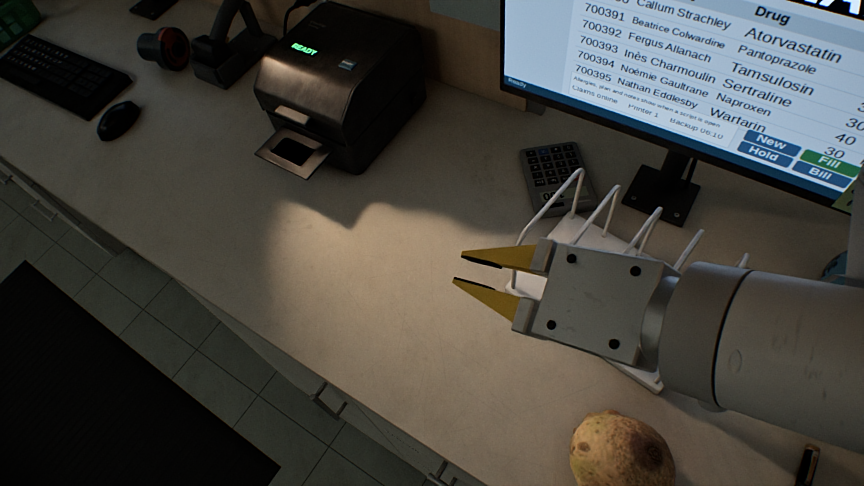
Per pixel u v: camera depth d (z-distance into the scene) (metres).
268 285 0.831
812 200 0.607
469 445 0.670
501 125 0.953
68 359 1.825
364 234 0.862
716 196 0.823
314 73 0.827
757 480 0.609
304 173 0.859
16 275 2.053
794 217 0.787
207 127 1.042
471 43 0.904
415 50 0.891
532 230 0.829
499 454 0.660
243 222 0.904
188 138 1.032
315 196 0.916
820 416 0.217
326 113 0.818
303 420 1.631
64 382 1.779
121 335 1.865
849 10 0.435
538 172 0.865
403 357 0.743
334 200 0.906
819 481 0.599
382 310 0.786
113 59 1.207
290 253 0.859
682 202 0.815
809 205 0.795
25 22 1.346
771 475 0.609
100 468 1.607
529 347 0.730
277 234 0.882
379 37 0.854
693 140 0.638
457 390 0.710
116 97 1.130
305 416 1.637
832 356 0.211
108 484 1.578
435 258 0.823
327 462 1.556
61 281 2.024
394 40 0.846
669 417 0.659
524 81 0.722
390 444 1.202
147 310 1.908
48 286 2.010
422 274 0.810
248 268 0.853
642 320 0.284
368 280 0.816
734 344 0.239
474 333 0.750
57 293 1.987
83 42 1.263
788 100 0.530
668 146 0.669
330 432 1.602
